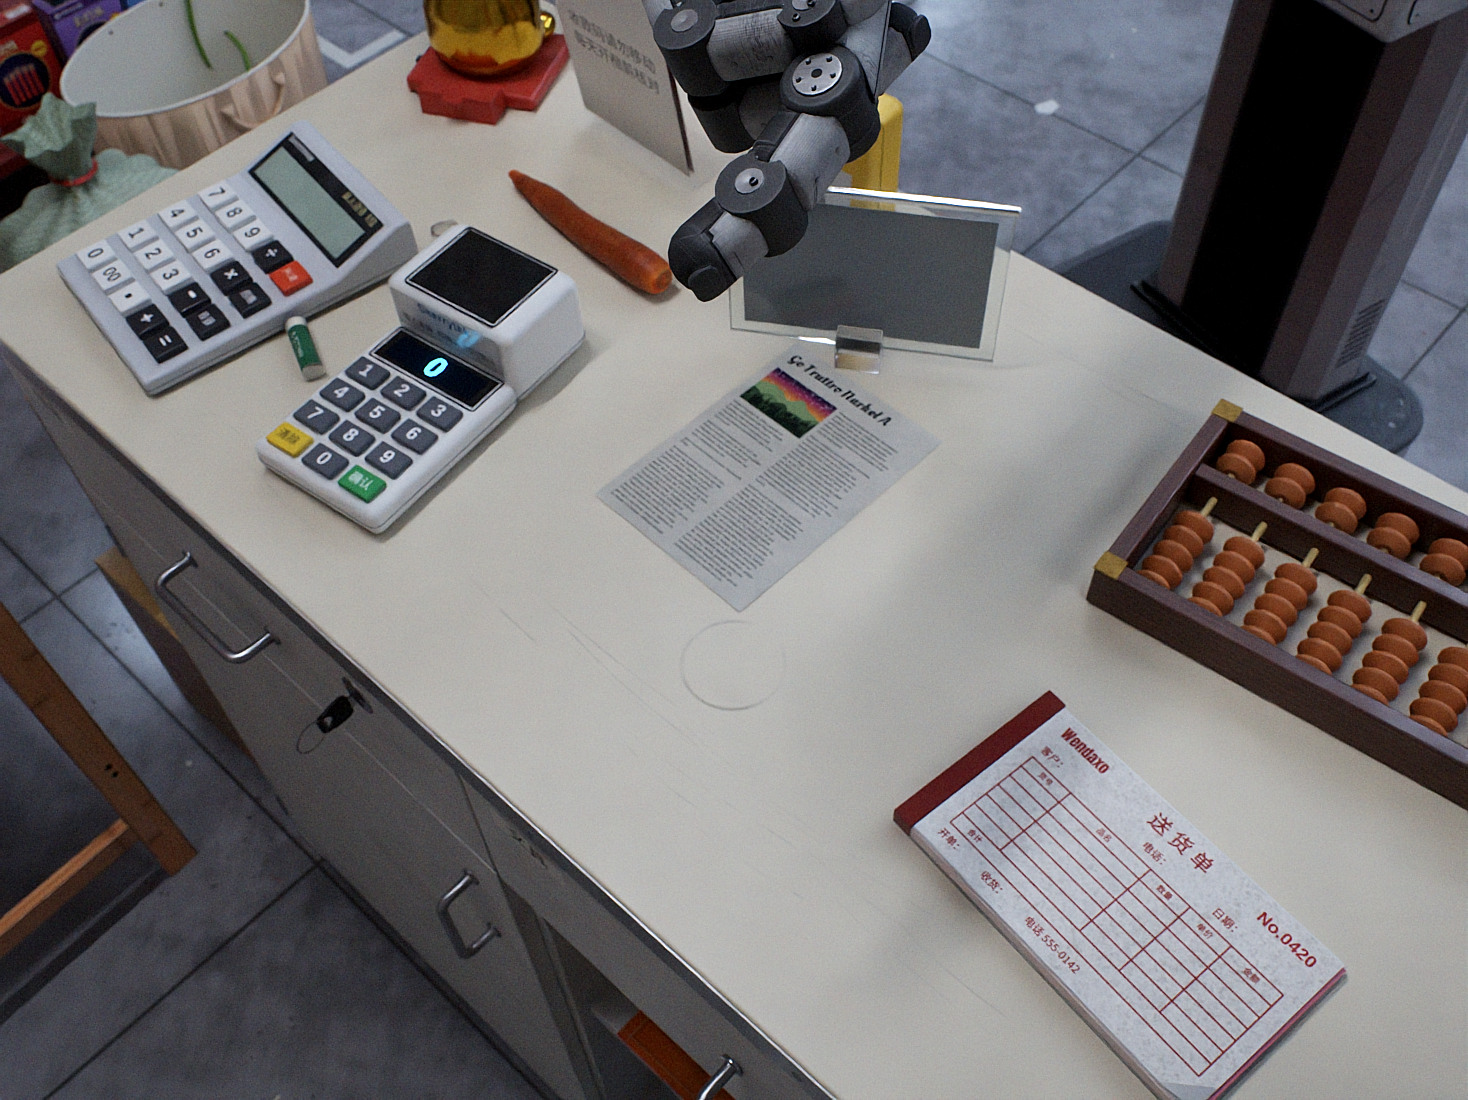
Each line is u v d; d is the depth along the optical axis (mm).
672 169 1042
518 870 849
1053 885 684
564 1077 1325
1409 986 661
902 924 687
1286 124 1550
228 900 1687
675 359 924
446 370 890
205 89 2449
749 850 713
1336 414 1749
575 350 924
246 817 1753
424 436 851
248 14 2390
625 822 724
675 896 699
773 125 449
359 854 1369
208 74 2436
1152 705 756
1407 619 752
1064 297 947
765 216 441
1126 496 843
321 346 942
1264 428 829
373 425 859
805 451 871
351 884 1694
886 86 483
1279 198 1607
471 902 1058
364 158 1062
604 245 960
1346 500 805
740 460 868
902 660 778
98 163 1891
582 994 1125
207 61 2407
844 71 444
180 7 2337
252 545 841
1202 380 897
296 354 922
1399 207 1501
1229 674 760
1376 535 792
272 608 882
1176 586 786
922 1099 637
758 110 482
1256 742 741
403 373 890
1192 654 769
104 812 1763
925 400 895
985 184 2439
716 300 956
